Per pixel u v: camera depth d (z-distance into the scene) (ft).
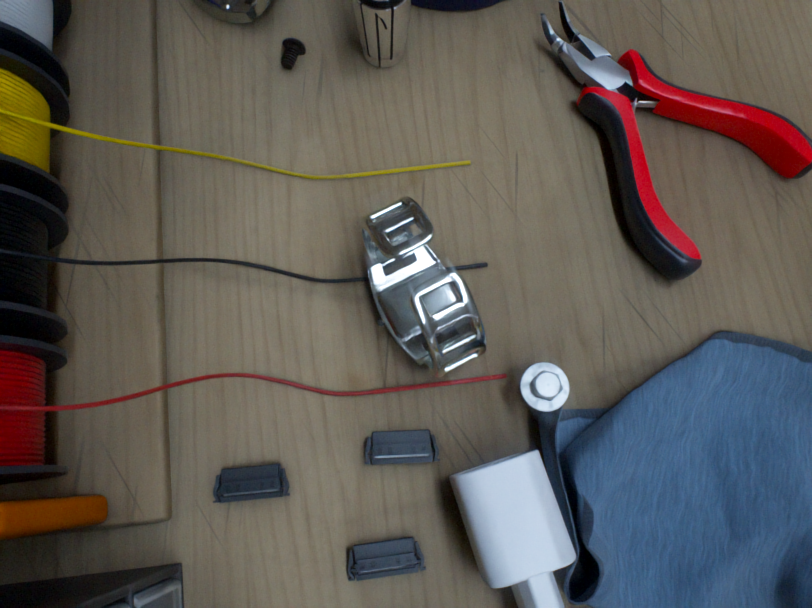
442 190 0.901
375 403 0.827
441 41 0.963
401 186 0.903
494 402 0.827
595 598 0.716
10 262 0.639
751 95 0.940
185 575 0.774
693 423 0.805
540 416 0.788
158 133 0.902
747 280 0.868
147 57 0.914
